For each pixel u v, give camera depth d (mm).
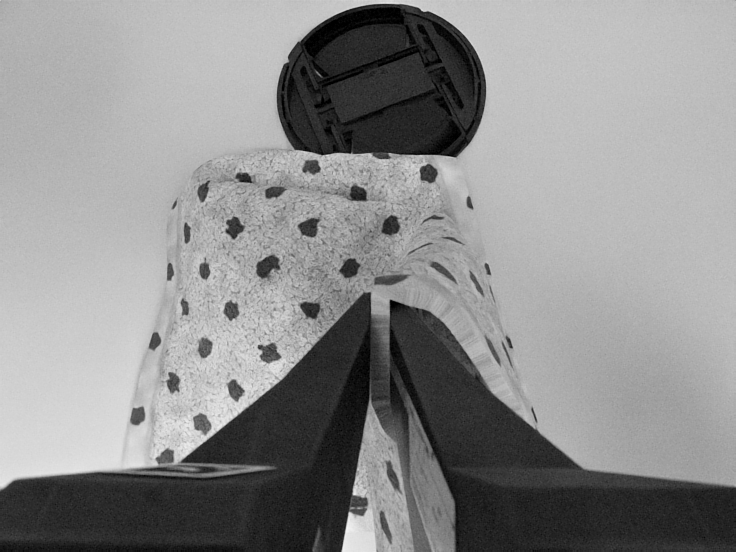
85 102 299
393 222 235
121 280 271
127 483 51
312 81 285
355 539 233
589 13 295
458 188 254
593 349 248
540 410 242
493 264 261
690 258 256
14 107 302
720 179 266
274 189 235
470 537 63
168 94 298
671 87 280
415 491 94
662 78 282
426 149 273
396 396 110
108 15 314
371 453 155
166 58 304
